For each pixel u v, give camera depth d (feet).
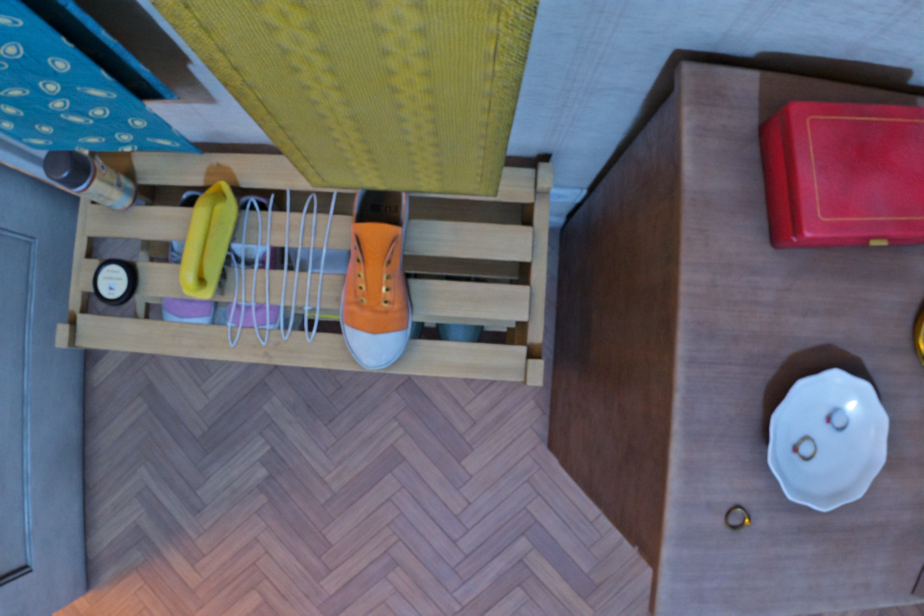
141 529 4.982
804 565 1.896
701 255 1.977
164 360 5.087
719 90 2.018
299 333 3.319
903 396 1.934
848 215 1.757
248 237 3.360
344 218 3.362
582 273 4.001
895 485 1.911
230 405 5.055
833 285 1.965
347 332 3.205
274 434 5.034
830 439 1.914
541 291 3.361
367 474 5.003
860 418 1.899
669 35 2.020
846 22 1.769
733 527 1.911
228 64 1.605
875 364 1.943
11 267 4.127
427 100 1.803
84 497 5.005
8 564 3.949
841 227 1.755
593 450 3.308
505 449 5.007
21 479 4.197
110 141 2.449
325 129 2.095
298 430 5.035
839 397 1.909
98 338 3.328
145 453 5.031
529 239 3.343
